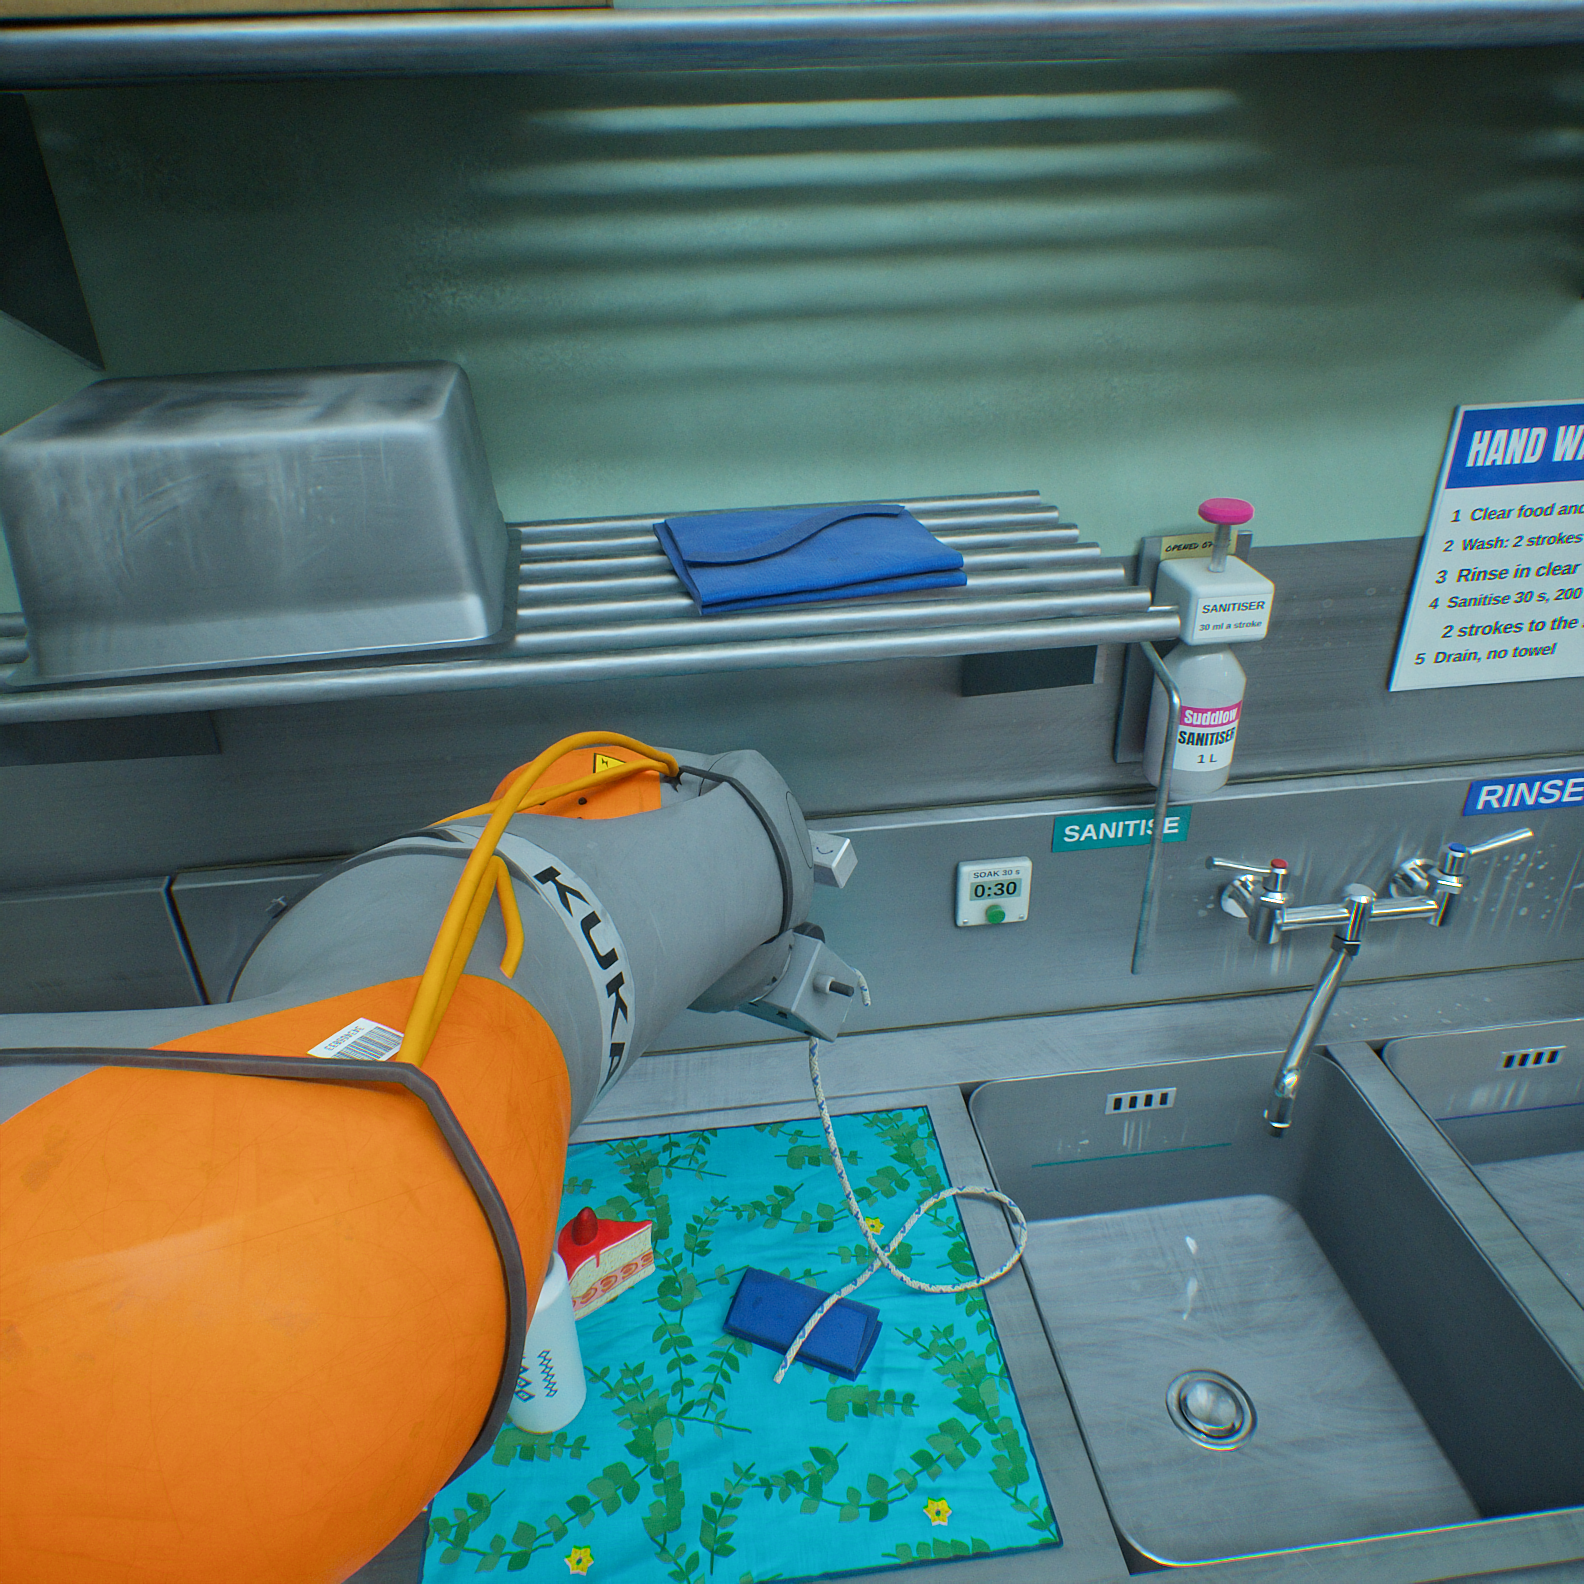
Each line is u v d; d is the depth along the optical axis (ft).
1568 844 4.484
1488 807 4.346
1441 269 3.493
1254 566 3.892
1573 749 4.408
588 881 1.523
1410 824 4.350
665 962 1.612
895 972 4.409
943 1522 2.957
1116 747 4.141
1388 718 4.245
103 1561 0.669
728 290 3.294
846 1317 3.385
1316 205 3.365
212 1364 0.687
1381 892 4.493
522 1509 3.014
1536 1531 2.894
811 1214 3.797
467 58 2.152
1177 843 4.269
